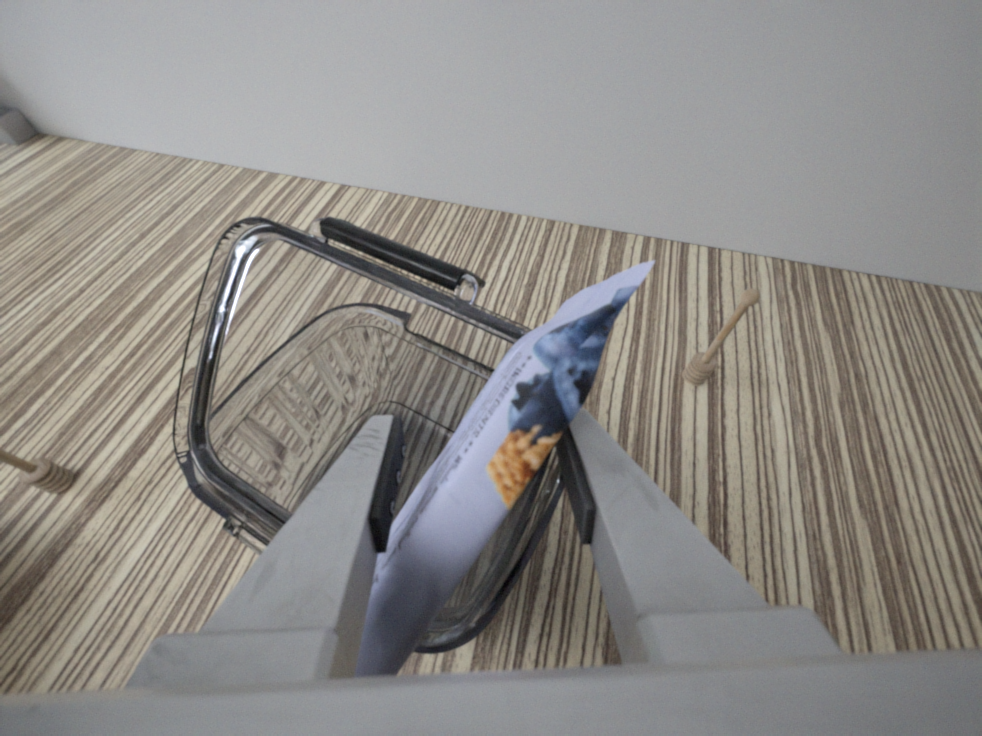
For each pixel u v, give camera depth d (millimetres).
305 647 56
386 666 89
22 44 543
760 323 435
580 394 87
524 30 385
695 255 493
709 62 366
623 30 365
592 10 361
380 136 506
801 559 311
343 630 64
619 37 370
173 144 604
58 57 543
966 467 349
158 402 390
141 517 333
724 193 448
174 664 54
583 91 410
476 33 397
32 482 324
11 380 405
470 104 448
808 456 355
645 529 74
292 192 568
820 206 432
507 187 512
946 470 348
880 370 402
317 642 56
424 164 519
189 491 344
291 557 71
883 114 361
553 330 89
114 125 606
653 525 75
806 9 325
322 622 61
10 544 322
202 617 294
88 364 415
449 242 509
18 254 504
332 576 67
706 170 435
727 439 364
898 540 318
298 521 78
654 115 409
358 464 91
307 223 532
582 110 423
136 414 383
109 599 301
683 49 364
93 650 284
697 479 345
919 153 375
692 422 374
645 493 82
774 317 440
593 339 85
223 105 532
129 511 335
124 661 281
